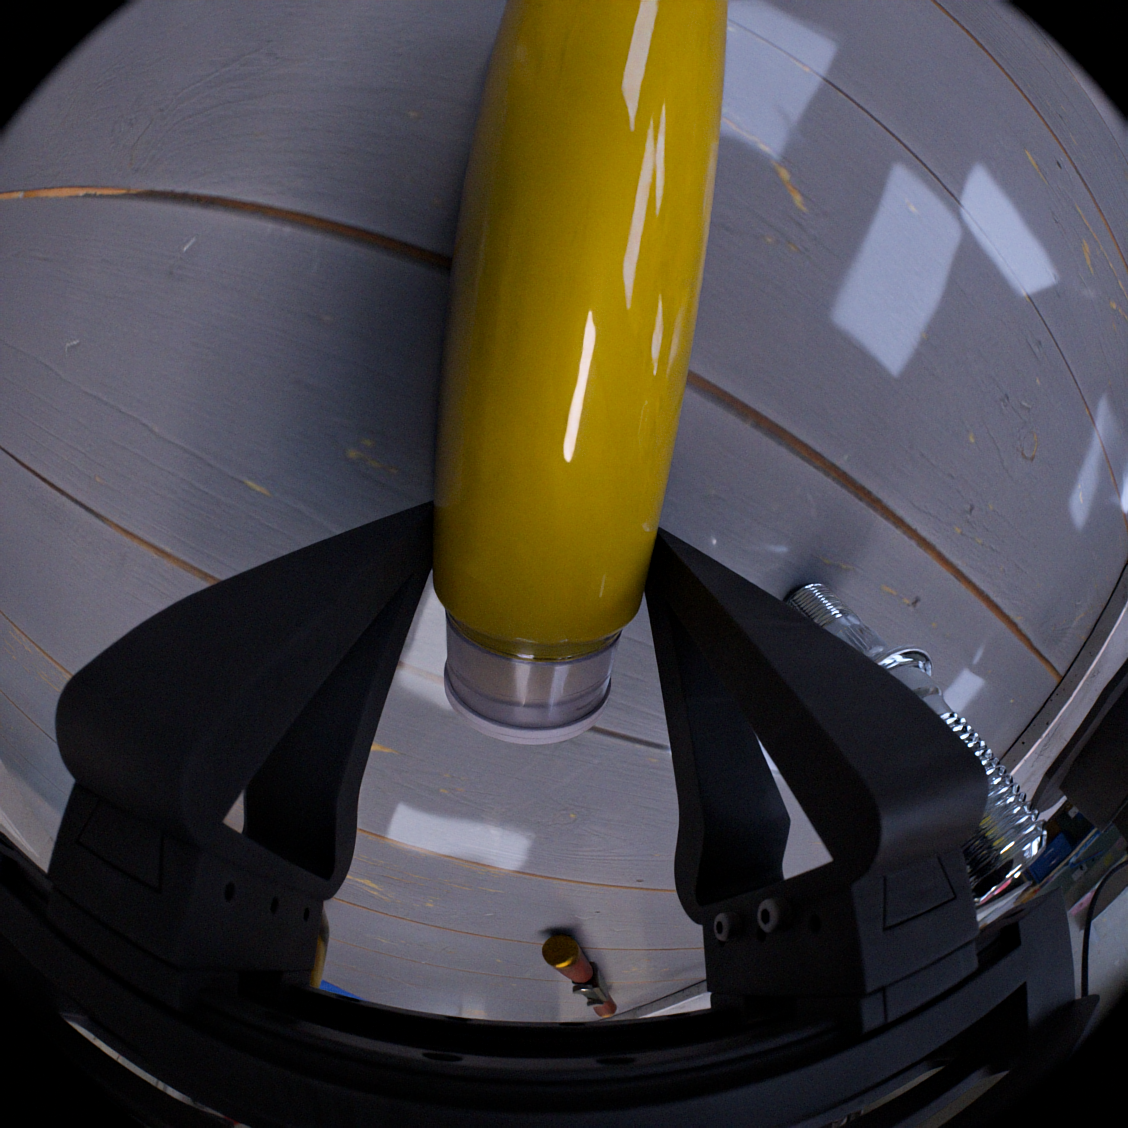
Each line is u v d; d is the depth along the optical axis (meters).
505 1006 0.339
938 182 0.074
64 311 0.071
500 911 0.206
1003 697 0.168
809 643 0.057
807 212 0.083
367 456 0.104
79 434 0.089
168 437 0.095
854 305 0.093
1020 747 0.187
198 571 0.113
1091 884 1.383
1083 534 0.129
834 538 0.120
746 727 0.074
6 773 0.227
